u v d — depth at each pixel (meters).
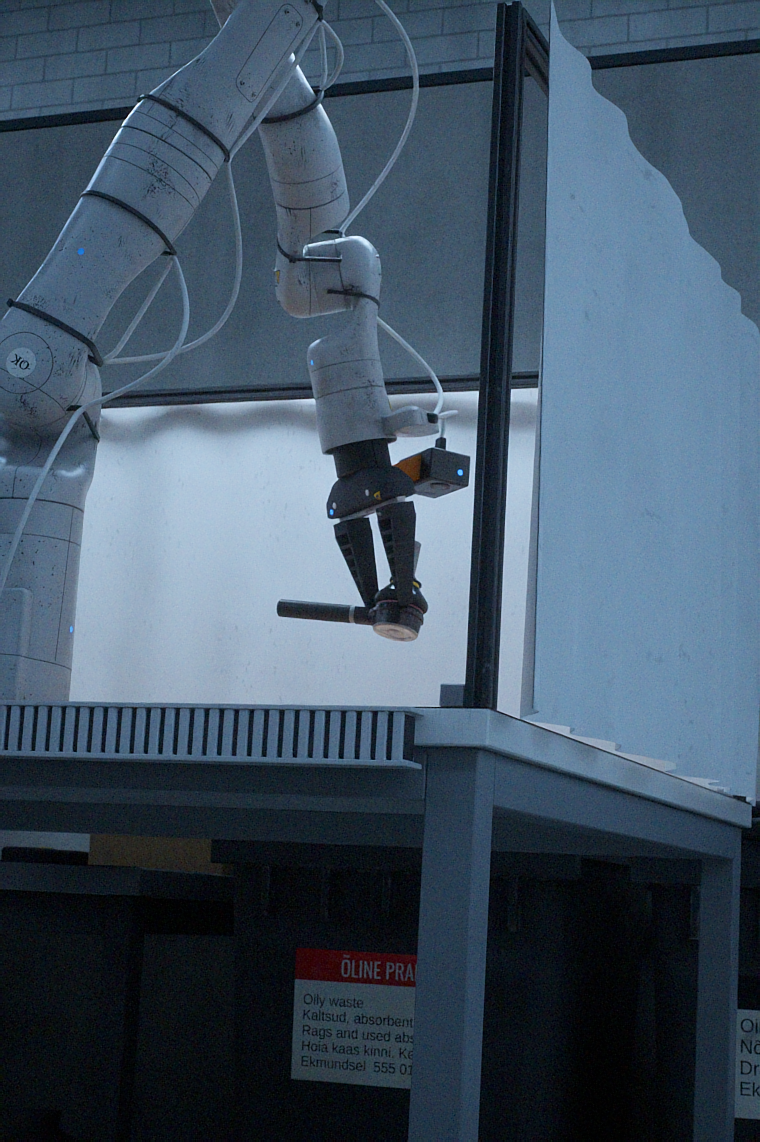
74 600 1.669
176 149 1.677
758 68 3.493
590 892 2.768
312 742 1.463
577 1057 2.741
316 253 1.903
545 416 1.562
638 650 1.794
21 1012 3.682
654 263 1.859
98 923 2.884
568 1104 2.704
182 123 1.677
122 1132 2.823
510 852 2.662
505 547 2.604
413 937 2.705
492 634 1.456
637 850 2.388
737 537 2.192
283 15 1.701
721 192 3.476
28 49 7.295
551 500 1.561
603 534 1.672
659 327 1.860
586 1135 2.818
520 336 3.564
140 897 2.883
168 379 3.812
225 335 3.784
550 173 1.530
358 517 1.930
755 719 2.294
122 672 2.777
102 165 1.691
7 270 3.993
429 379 2.635
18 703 1.556
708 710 2.033
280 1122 2.733
